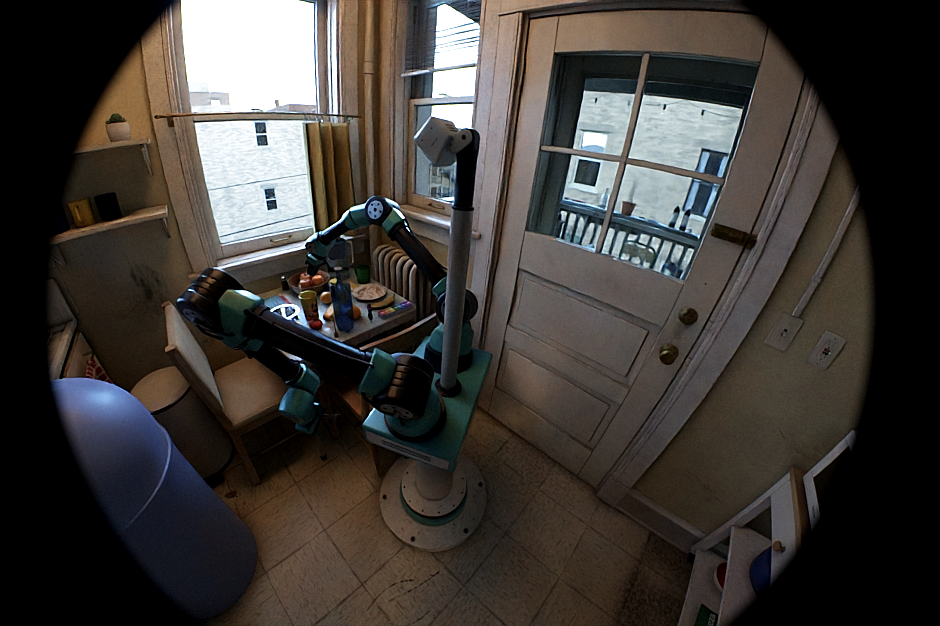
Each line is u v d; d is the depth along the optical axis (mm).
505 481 1459
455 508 1201
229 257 1398
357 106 1475
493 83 1056
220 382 1237
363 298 1506
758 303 715
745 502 882
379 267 1780
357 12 1223
